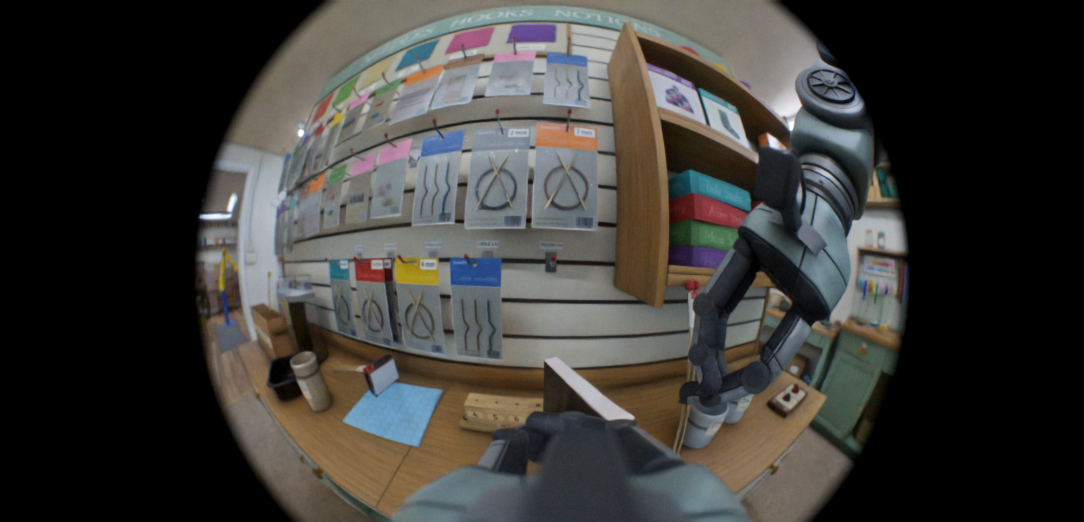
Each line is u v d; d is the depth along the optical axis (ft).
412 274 1.176
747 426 0.747
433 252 1.395
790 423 0.507
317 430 0.437
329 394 0.747
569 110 0.908
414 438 0.815
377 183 1.038
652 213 0.892
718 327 0.380
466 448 0.871
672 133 0.849
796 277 0.180
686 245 0.970
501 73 0.983
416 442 0.790
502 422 1.041
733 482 0.395
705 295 0.376
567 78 1.016
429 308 1.207
